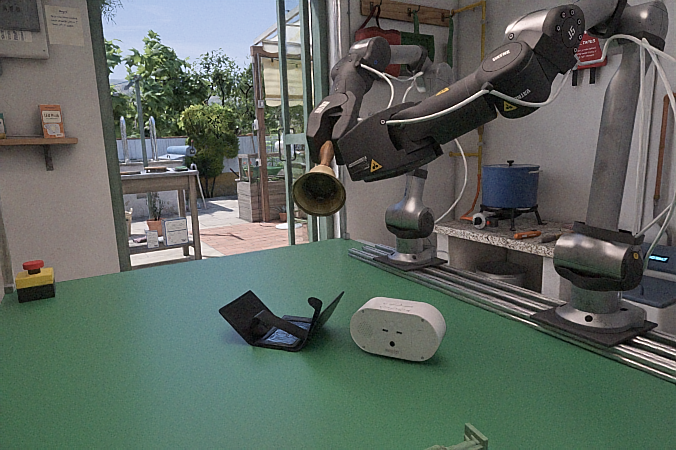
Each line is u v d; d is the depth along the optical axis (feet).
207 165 28.184
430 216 3.502
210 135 28.204
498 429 1.676
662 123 5.912
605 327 2.242
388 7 7.699
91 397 1.981
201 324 2.738
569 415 1.744
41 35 5.113
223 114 28.336
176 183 12.254
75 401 1.954
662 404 1.794
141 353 2.383
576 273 2.395
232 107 34.033
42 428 1.773
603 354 2.191
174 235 12.575
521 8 7.497
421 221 3.478
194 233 12.670
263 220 19.347
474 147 8.686
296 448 1.609
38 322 2.856
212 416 1.814
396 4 7.777
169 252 14.606
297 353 2.325
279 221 19.520
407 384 2.000
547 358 2.188
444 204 9.139
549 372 2.060
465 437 1.588
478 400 1.862
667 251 5.774
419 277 3.342
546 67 1.766
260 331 2.520
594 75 6.577
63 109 5.482
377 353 2.250
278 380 2.069
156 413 1.847
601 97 6.602
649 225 2.072
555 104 7.207
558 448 1.565
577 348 2.278
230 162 29.497
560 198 7.334
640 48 2.079
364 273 3.657
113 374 2.174
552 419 1.723
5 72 5.139
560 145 7.222
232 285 3.464
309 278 3.574
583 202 7.022
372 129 2.013
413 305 2.235
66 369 2.238
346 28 7.386
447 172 9.058
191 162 27.738
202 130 27.775
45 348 2.481
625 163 2.234
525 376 2.033
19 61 5.192
